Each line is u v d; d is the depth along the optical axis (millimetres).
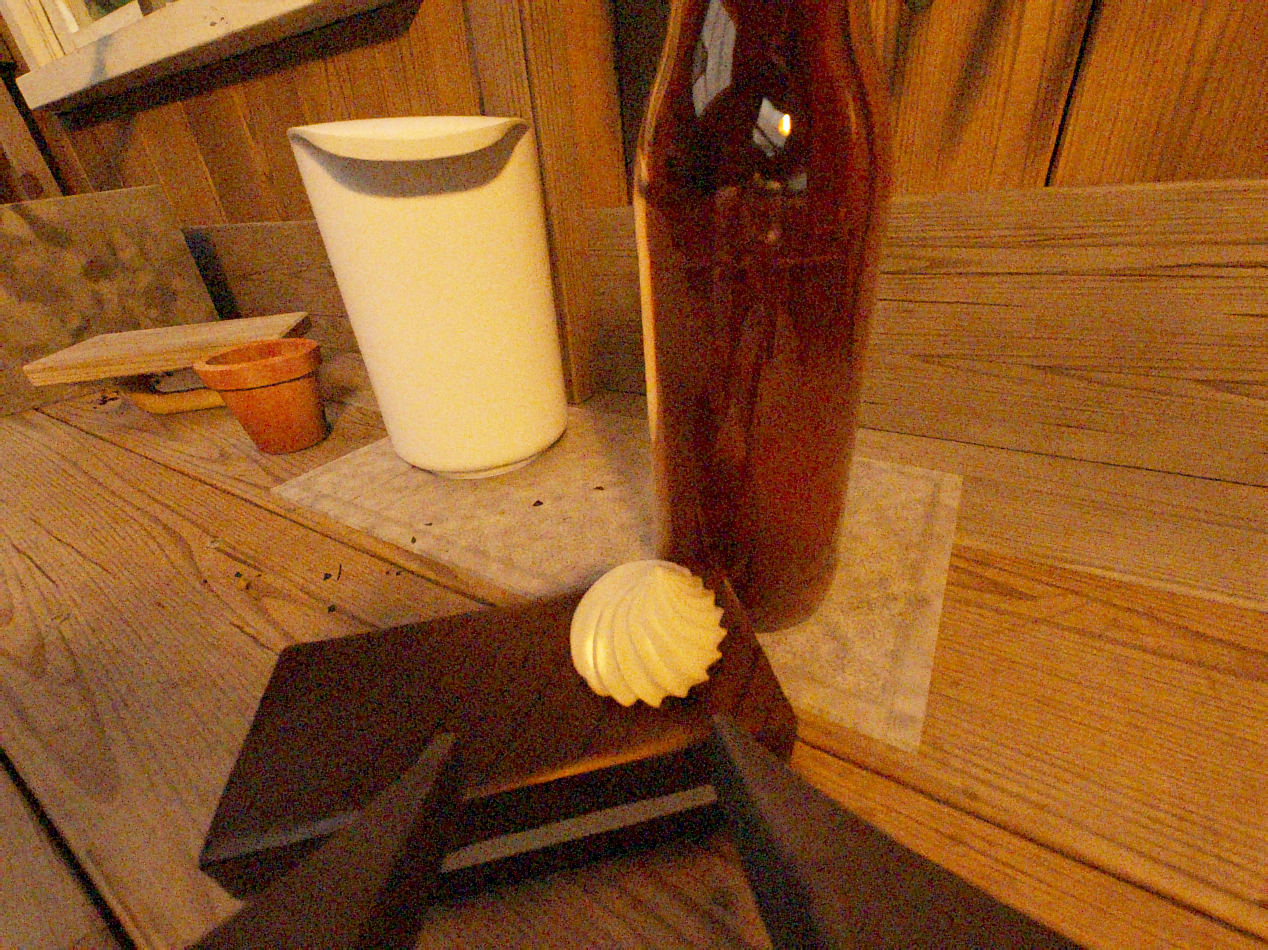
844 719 158
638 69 330
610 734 115
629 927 120
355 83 447
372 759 113
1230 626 183
